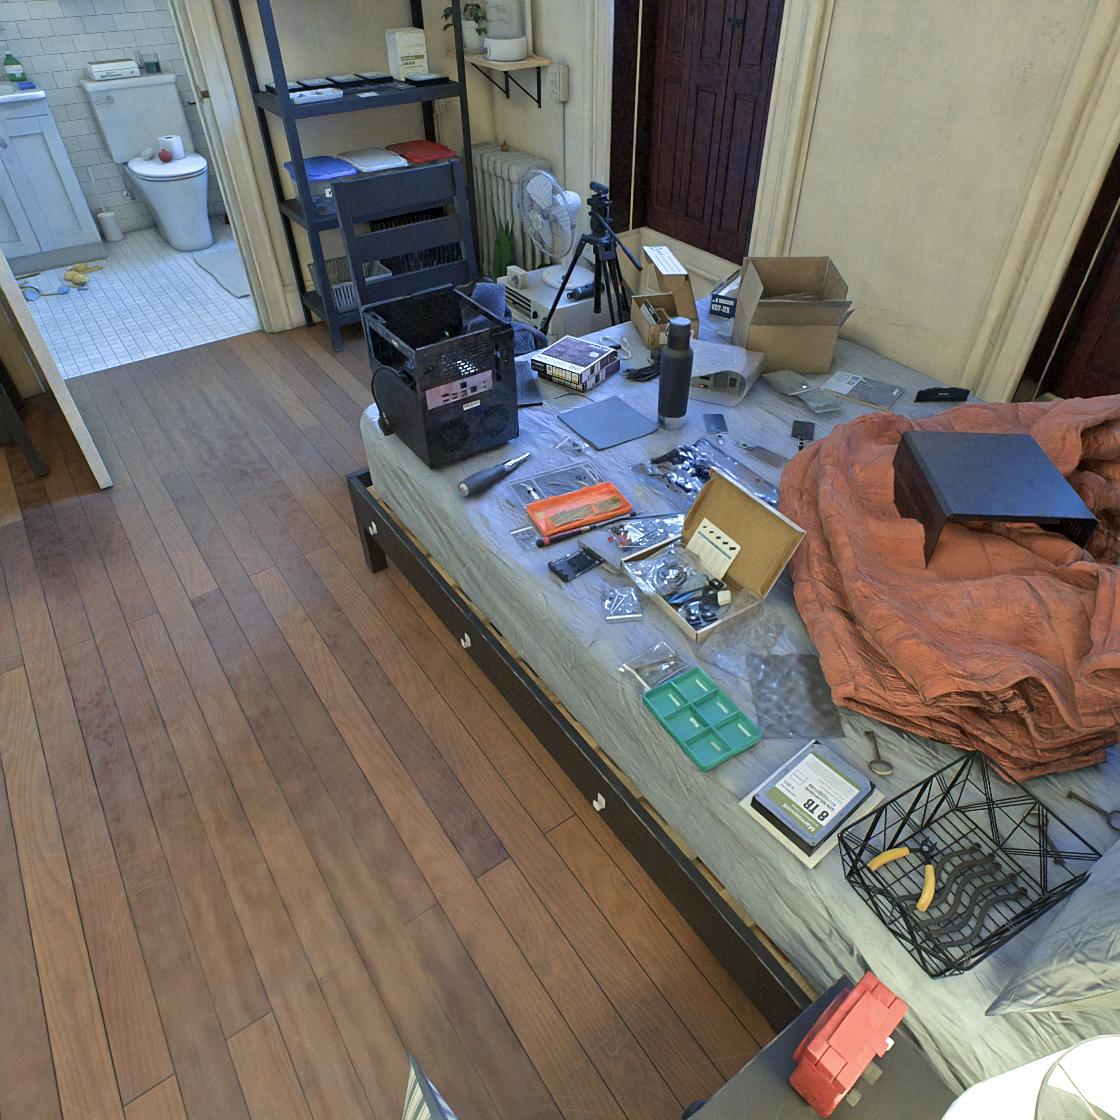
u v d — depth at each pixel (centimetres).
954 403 194.1
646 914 152.3
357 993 141.8
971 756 104.6
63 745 183.8
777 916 111.7
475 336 158.9
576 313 308.8
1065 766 111.2
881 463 145.7
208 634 211.0
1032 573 121.3
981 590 116.0
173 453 279.8
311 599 221.2
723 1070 132.1
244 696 194.6
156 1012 139.6
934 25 191.5
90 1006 140.5
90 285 401.4
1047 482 127.1
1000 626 113.2
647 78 298.6
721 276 308.0
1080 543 124.2
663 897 154.9
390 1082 131.1
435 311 178.3
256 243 331.8
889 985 94.9
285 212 324.2
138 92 416.1
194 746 183.3
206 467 272.8
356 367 329.6
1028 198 186.0
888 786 111.4
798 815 104.7
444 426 166.6
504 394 171.5
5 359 300.5
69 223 411.1
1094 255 192.4
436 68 337.2
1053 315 197.4
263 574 229.5
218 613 217.2
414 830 166.4
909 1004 92.9
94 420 297.9
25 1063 133.7
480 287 223.2
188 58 288.6
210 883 157.8
